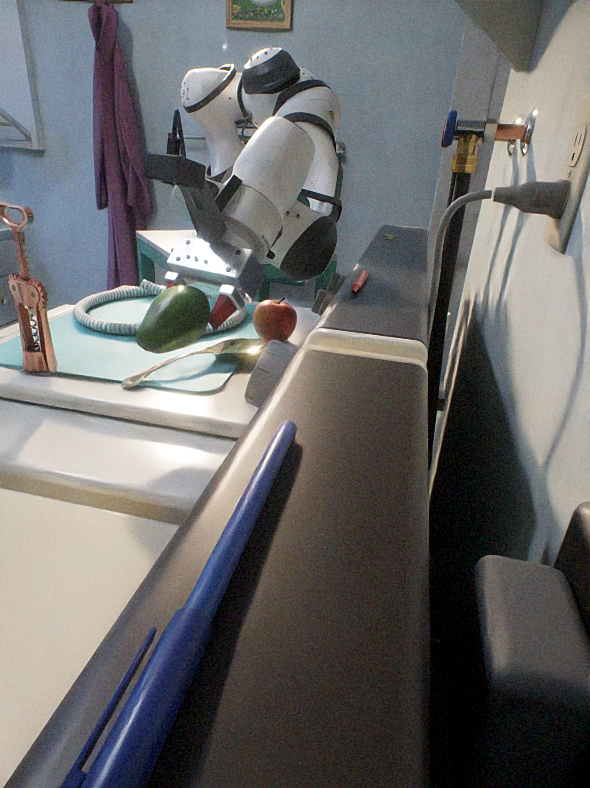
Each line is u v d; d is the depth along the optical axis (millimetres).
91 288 2692
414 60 1971
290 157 627
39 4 2193
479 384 703
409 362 325
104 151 2253
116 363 670
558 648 162
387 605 147
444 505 852
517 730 158
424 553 173
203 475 501
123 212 2316
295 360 318
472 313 887
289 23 1994
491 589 184
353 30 1976
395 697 123
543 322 439
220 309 582
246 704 119
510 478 464
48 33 2231
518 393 484
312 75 1039
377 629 140
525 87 732
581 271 365
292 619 141
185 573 153
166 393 609
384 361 322
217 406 587
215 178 1280
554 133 514
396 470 211
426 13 1905
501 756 164
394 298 466
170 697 110
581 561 189
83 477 490
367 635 138
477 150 1742
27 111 2344
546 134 548
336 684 125
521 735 159
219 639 134
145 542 413
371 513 185
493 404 589
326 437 232
